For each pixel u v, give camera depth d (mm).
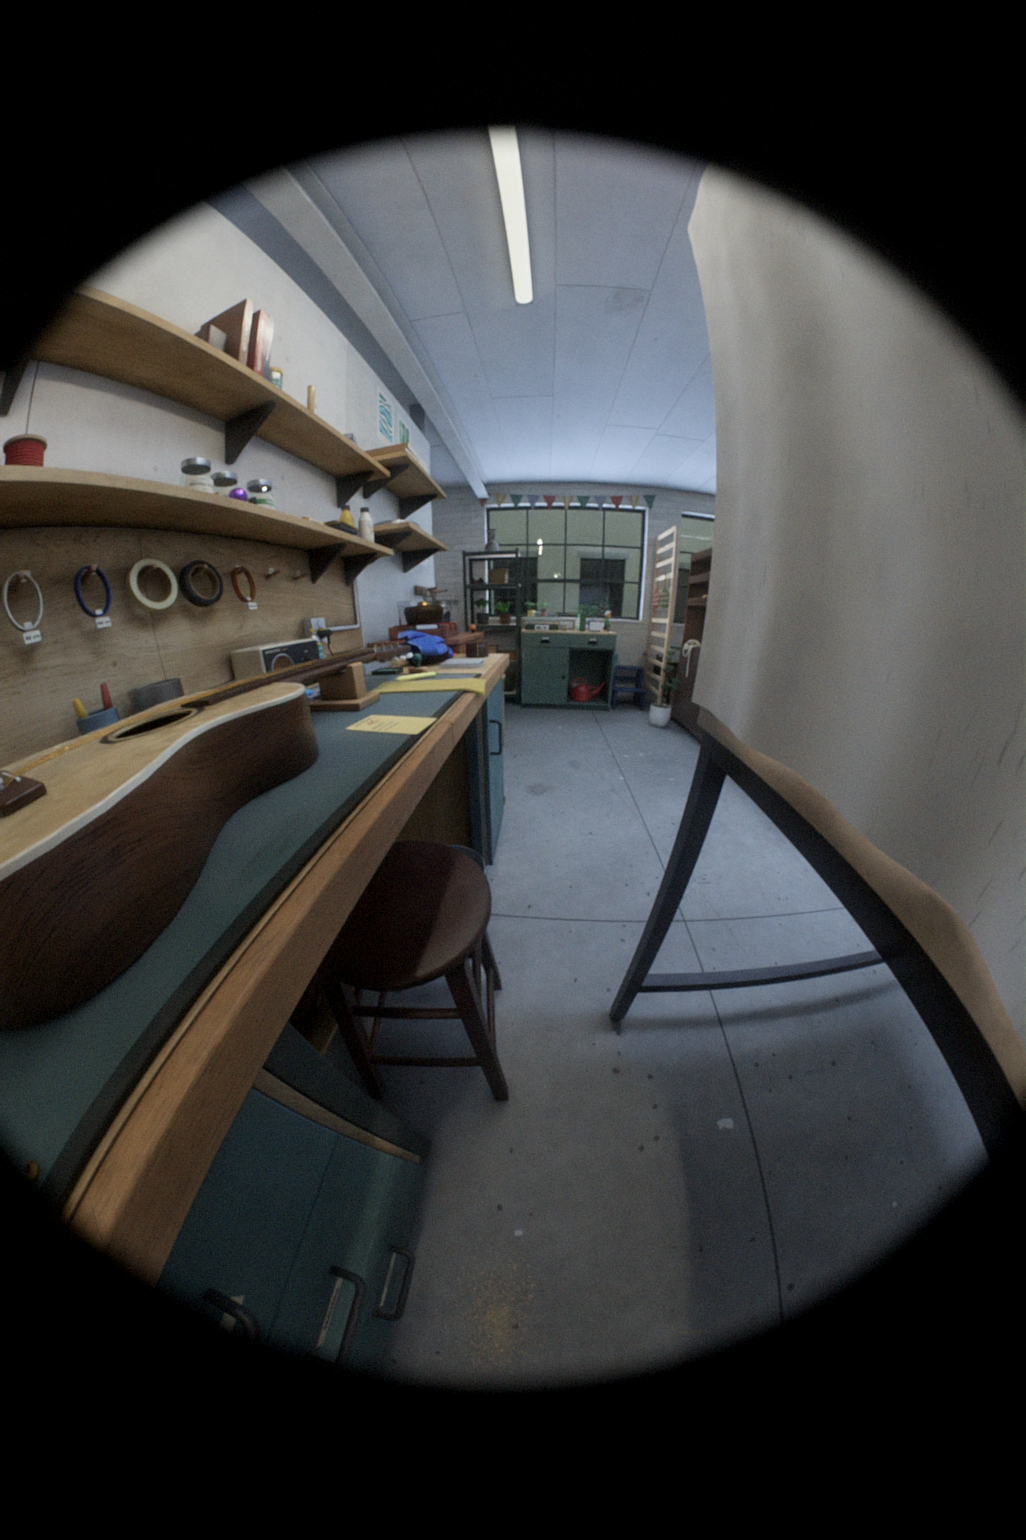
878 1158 243
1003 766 66
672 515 3002
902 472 87
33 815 90
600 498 3032
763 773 290
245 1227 72
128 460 318
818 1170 298
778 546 216
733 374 209
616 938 1040
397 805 304
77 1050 62
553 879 1318
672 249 393
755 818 1631
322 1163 160
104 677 387
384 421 1205
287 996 146
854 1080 450
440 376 1319
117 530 345
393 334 838
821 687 201
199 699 284
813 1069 525
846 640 171
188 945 131
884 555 122
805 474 167
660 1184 393
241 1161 96
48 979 68
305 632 952
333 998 435
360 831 243
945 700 96
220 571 609
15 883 61
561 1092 618
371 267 519
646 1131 508
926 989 92
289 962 152
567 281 647
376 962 393
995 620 62
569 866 1386
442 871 560
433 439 2080
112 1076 61
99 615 333
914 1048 433
